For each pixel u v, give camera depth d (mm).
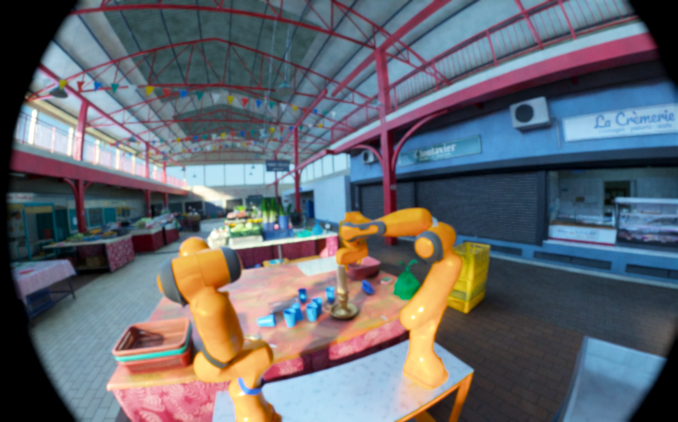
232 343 411
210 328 363
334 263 2315
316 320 1176
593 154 2367
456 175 5369
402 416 559
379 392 689
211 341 375
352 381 759
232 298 1411
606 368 442
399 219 784
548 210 3416
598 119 2235
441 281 672
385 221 817
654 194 2392
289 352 874
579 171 4266
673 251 1266
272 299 1440
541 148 3375
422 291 744
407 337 1282
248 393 466
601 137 2255
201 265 400
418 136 6496
